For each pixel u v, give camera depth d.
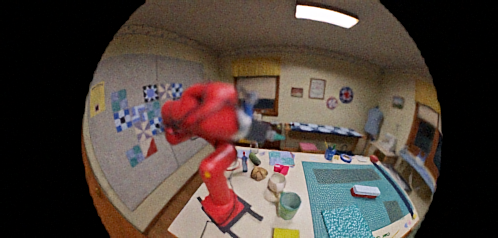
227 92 0.203
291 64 1.816
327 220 0.357
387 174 0.539
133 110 0.625
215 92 0.194
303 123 2.167
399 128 1.083
